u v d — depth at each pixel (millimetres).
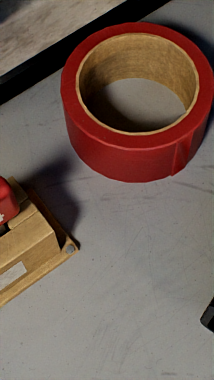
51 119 403
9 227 321
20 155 391
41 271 350
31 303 348
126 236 365
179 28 436
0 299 343
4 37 308
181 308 346
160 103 407
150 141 339
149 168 361
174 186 380
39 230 320
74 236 366
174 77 396
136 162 353
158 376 329
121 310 345
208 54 425
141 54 391
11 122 402
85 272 356
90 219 370
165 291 350
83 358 334
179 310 345
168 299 348
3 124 401
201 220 369
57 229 361
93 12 342
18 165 387
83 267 357
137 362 333
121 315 344
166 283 352
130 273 355
